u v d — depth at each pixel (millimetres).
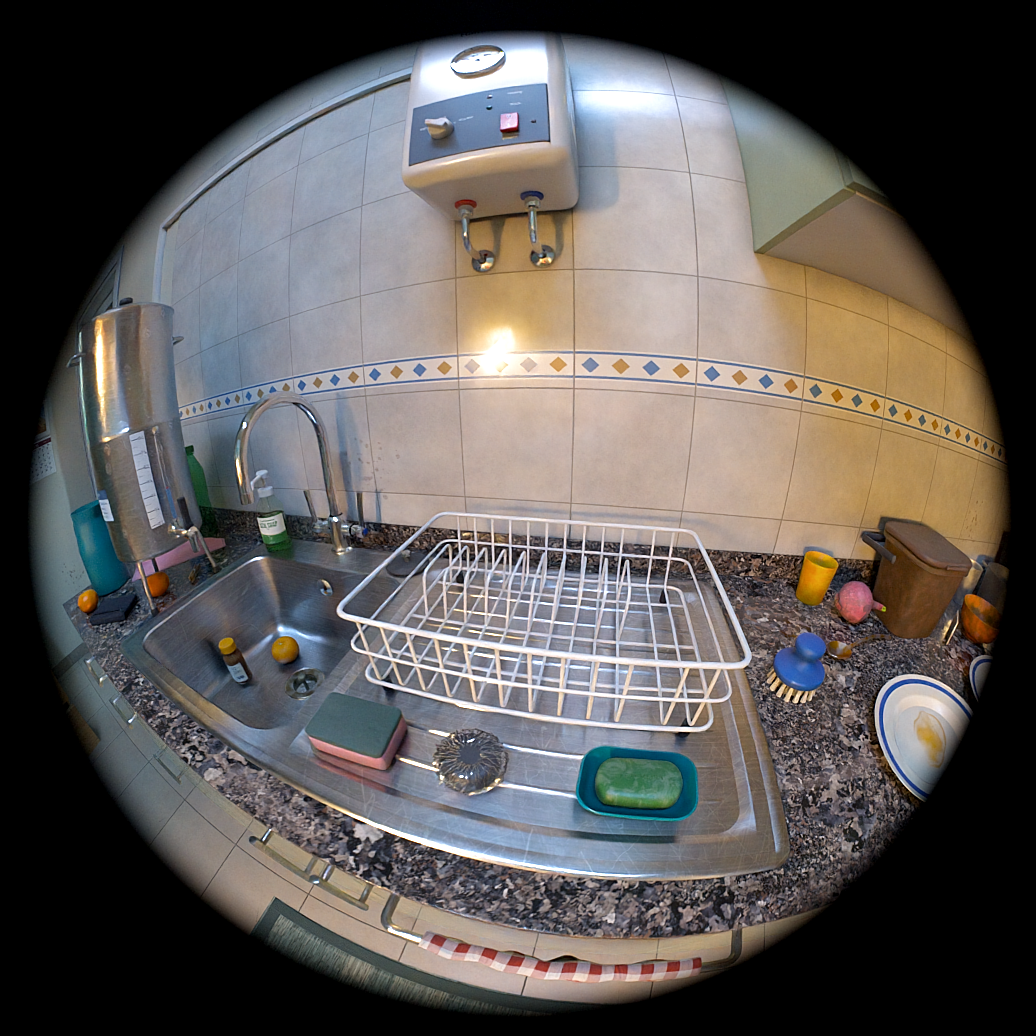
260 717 523
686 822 243
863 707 300
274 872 617
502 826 253
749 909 141
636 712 376
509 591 465
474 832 246
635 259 469
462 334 576
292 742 313
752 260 418
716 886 173
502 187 366
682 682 291
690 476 586
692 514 610
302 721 342
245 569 684
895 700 274
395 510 742
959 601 406
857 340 410
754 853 190
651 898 178
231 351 682
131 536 422
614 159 397
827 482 522
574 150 338
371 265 551
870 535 505
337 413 685
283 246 555
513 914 176
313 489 774
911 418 419
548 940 317
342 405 676
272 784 260
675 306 485
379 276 558
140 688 316
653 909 168
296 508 809
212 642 577
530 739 350
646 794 252
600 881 200
